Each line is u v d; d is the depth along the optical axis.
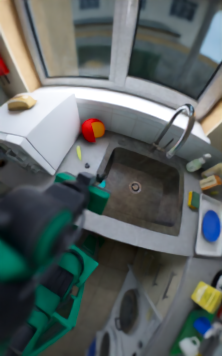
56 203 0.085
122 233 0.392
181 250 0.357
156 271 0.549
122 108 0.404
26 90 0.440
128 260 1.047
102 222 0.408
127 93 0.456
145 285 0.556
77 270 0.337
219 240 0.350
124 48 0.242
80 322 0.645
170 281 0.366
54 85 0.506
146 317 0.344
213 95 0.251
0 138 0.239
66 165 0.505
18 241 0.050
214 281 0.254
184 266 0.370
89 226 0.399
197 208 0.410
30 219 0.059
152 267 0.615
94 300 0.812
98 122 0.488
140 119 0.461
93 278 0.941
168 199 0.545
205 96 0.277
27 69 0.349
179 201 0.451
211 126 0.322
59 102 0.309
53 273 0.245
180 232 0.392
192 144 0.444
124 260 1.047
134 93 0.445
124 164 0.704
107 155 0.535
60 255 0.071
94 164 0.513
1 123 0.270
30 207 0.066
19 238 0.051
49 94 0.347
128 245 1.124
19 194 0.073
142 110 0.386
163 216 0.528
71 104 0.371
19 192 0.074
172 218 0.446
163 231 0.392
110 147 0.558
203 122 0.382
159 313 0.290
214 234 0.365
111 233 0.391
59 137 0.400
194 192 0.442
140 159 0.594
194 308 0.214
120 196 0.626
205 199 0.453
